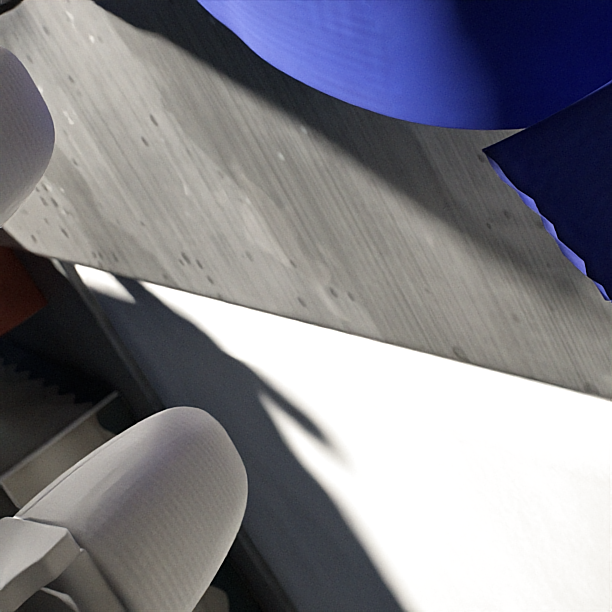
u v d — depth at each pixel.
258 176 0.397
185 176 0.448
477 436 0.468
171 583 0.157
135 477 0.158
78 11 0.431
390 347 0.481
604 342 0.296
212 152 0.415
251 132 0.380
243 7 0.183
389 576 0.689
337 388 0.556
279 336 0.574
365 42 0.168
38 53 0.493
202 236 0.474
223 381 0.709
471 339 0.350
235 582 1.046
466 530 0.551
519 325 0.323
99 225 0.576
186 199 0.463
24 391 1.086
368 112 0.317
